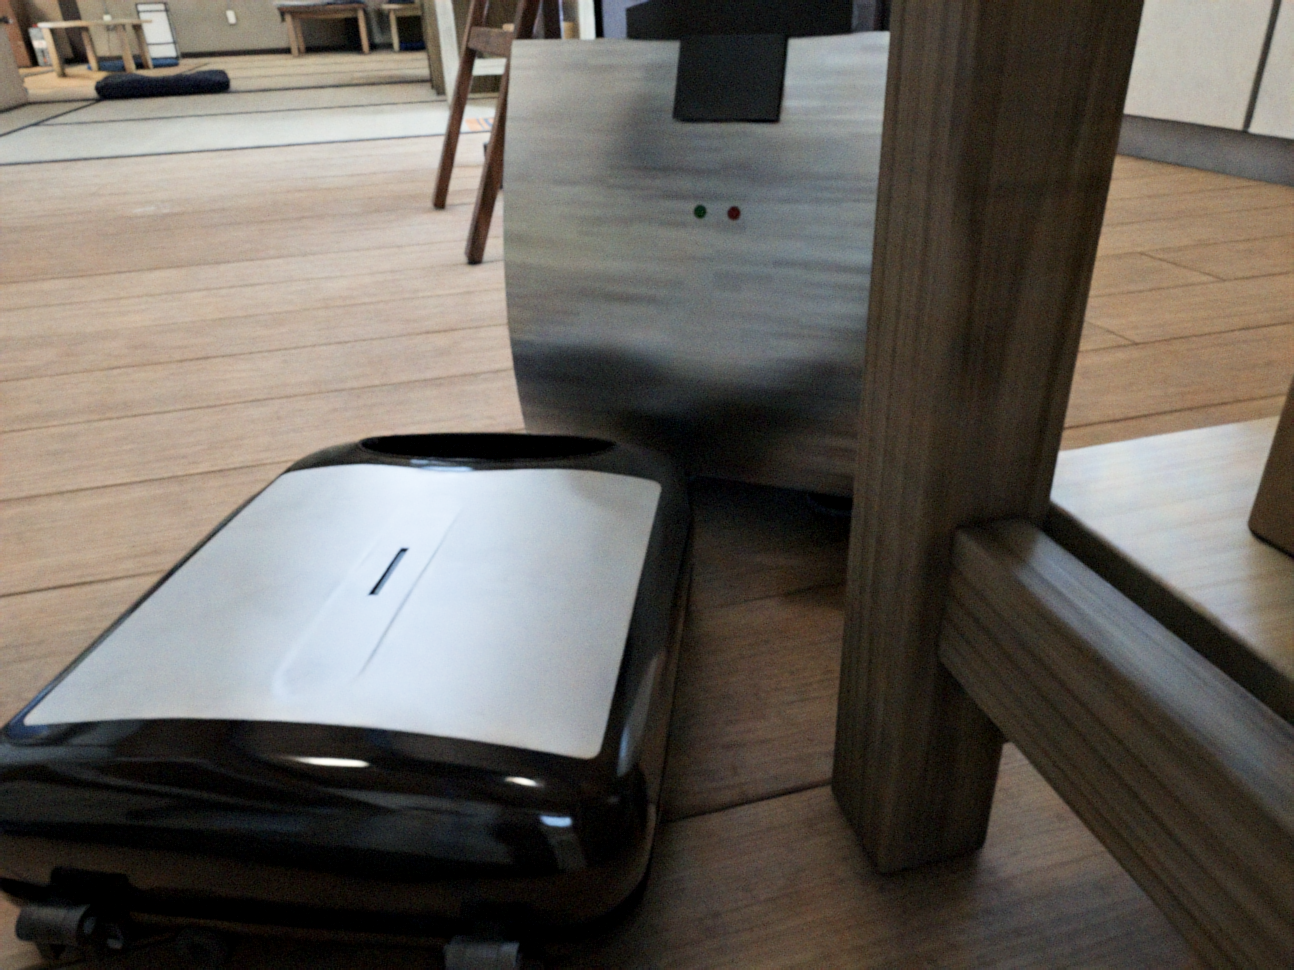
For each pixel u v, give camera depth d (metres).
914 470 0.272
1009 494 0.277
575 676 0.324
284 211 1.536
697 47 0.458
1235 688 0.210
